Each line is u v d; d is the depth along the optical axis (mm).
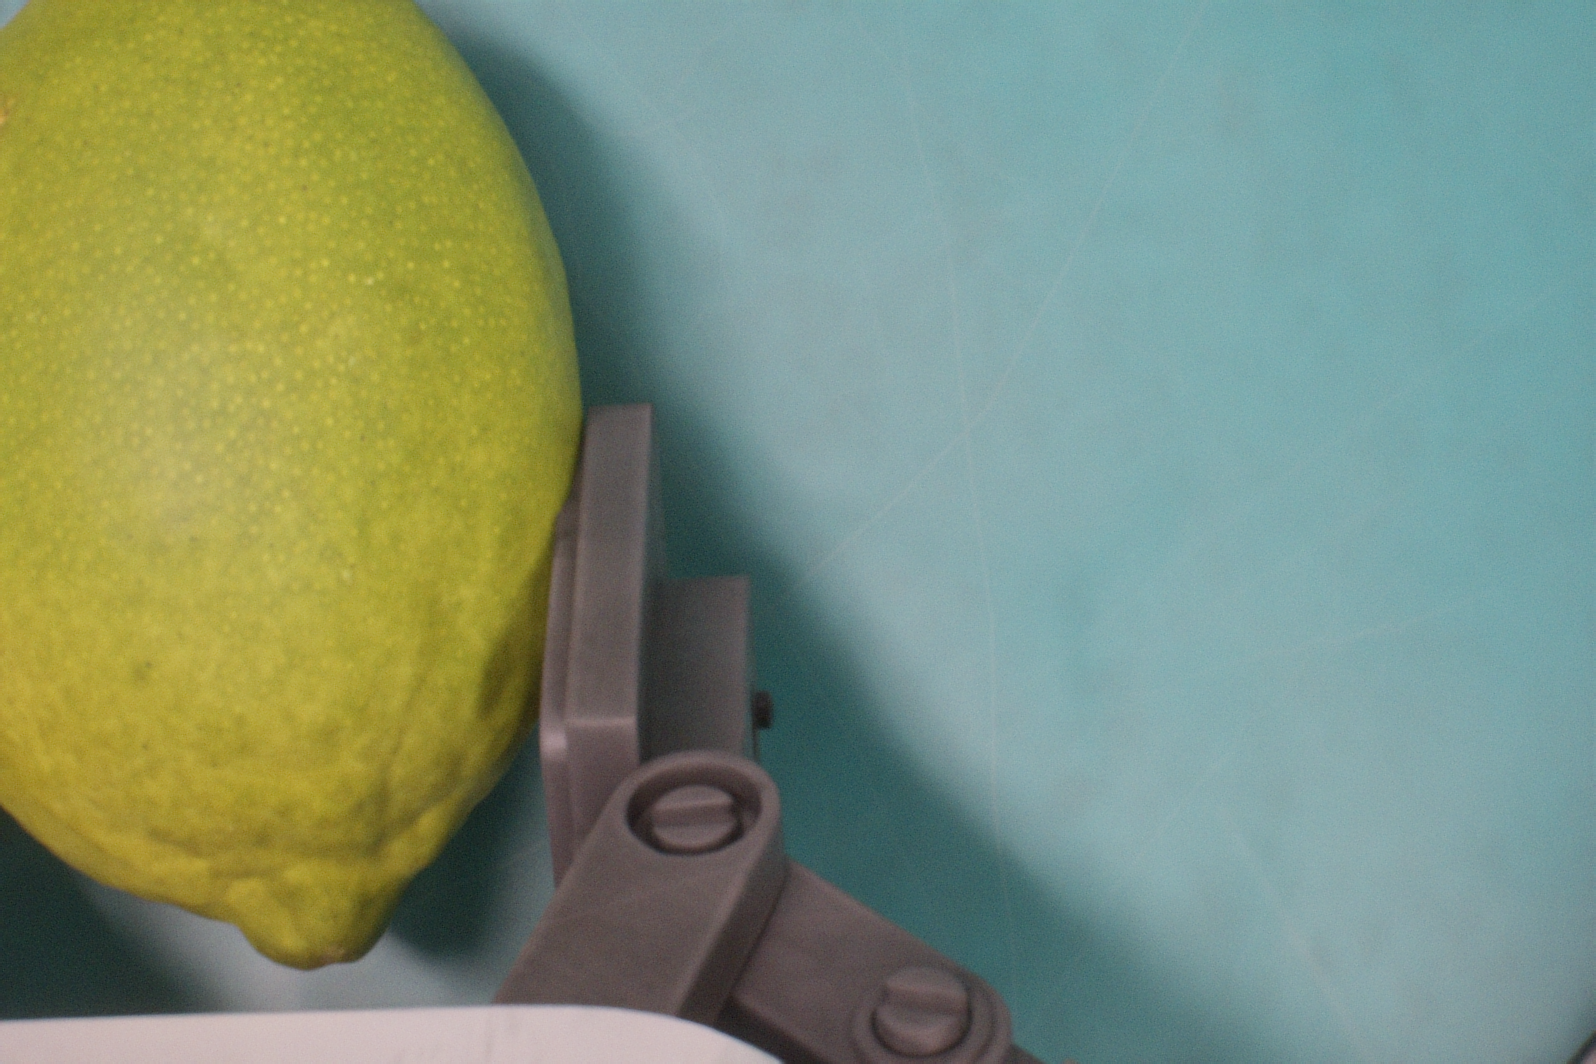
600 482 280
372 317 266
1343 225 313
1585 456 309
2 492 266
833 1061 241
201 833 274
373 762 272
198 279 264
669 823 254
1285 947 307
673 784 257
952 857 310
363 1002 313
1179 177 315
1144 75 316
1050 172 316
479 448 272
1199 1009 307
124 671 265
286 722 267
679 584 284
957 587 313
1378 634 309
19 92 273
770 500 315
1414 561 310
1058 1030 308
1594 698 307
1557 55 314
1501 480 310
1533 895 306
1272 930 307
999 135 317
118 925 315
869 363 316
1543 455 310
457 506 270
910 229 317
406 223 271
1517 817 306
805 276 317
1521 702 308
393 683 269
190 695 265
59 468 263
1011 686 311
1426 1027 305
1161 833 309
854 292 316
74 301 264
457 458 270
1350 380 312
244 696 265
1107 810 309
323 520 264
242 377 263
